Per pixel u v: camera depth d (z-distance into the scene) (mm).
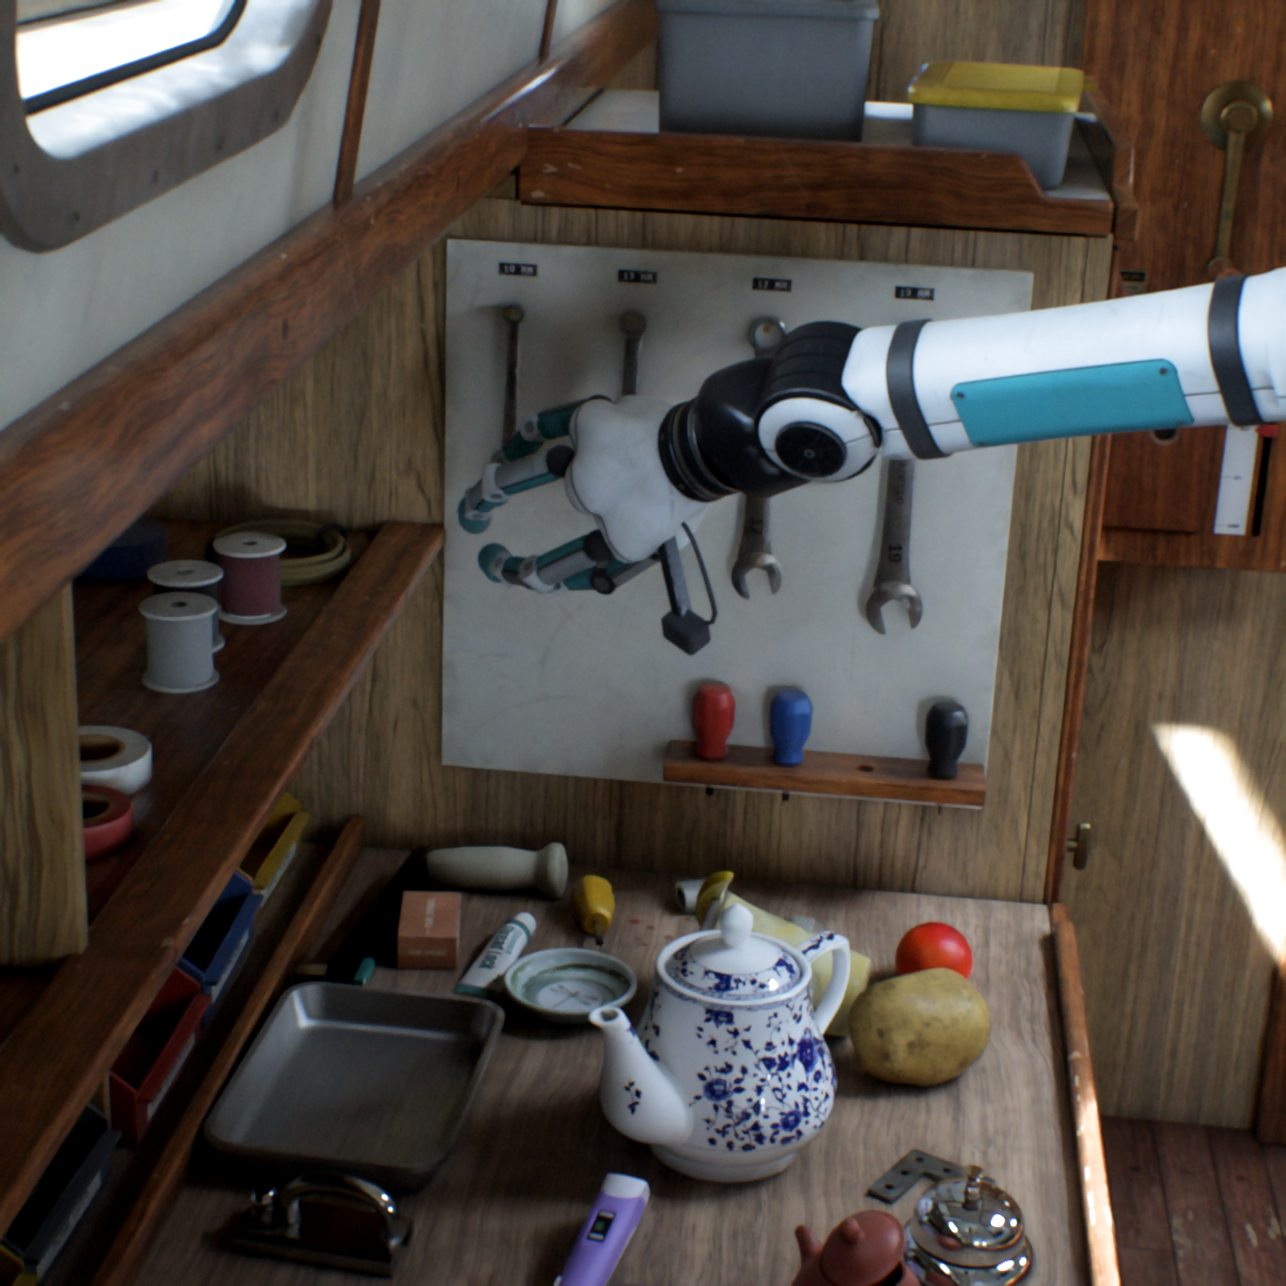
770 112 1869
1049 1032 1695
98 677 1539
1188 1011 3207
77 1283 1375
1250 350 1160
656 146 1728
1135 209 1703
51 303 809
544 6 1850
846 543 1802
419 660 1886
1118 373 1195
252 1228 1408
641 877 1909
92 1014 1105
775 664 1842
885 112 2159
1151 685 3058
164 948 1169
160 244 926
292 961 1711
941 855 1890
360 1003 1661
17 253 763
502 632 1860
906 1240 1423
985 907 1881
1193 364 1176
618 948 1792
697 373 1771
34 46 1984
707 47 1853
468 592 1852
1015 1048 1672
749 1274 1407
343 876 1864
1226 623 3018
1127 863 3145
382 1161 1456
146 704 1499
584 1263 1360
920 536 1794
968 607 1808
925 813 1880
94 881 1260
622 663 1857
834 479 1306
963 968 1722
